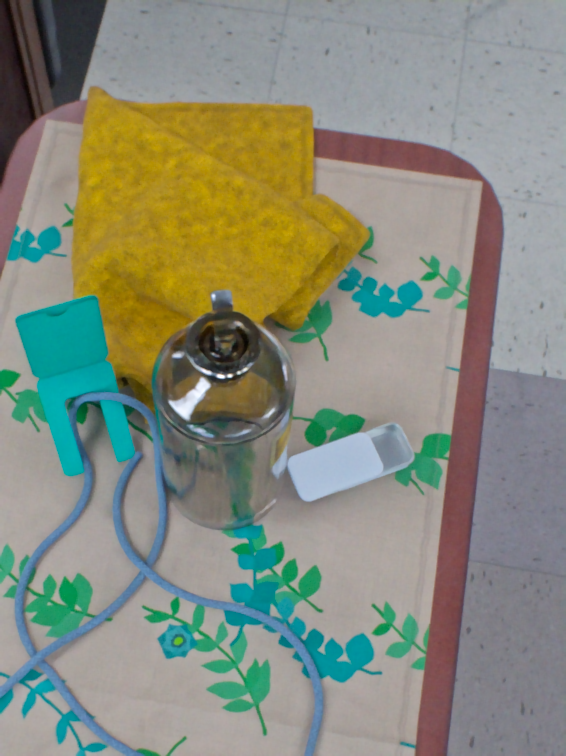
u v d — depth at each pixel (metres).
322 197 0.834
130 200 0.825
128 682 0.730
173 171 0.825
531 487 1.640
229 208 0.806
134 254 0.782
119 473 0.782
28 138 0.885
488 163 1.841
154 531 0.767
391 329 0.821
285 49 1.926
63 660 0.736
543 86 1.896
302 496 0.763
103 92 0.863
